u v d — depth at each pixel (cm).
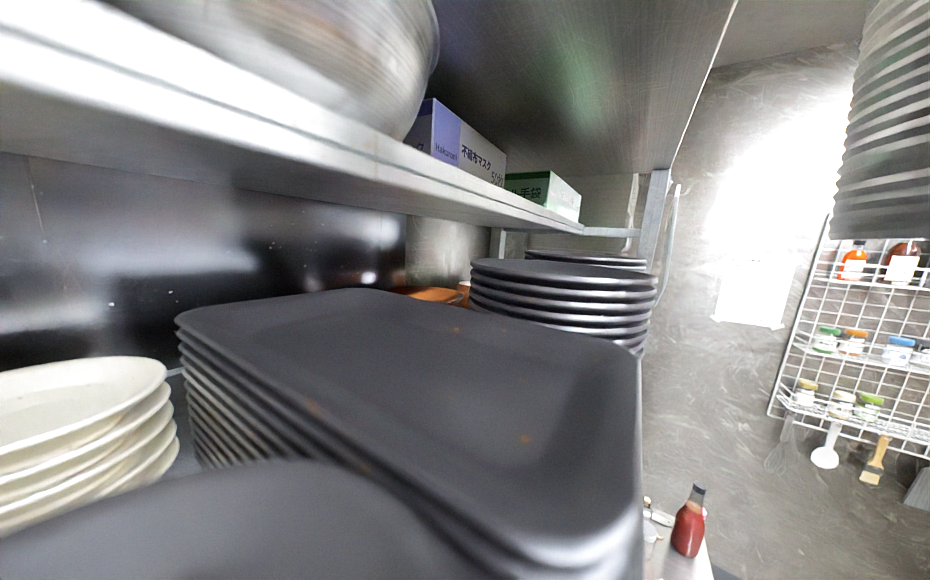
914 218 18.3
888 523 109.2
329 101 13.8
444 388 12.6
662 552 75.9
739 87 114.7
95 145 14.1
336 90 13.6
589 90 28.1
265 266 30.1
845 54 99.9
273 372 10.4
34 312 18.8
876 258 102.3
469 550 6.4
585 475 7.2
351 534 5.3
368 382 12.7
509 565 5.4
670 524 83.2
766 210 115.4
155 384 15.3
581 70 25.0
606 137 39.8
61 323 19.8
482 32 21.2
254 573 5.1
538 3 18.3
